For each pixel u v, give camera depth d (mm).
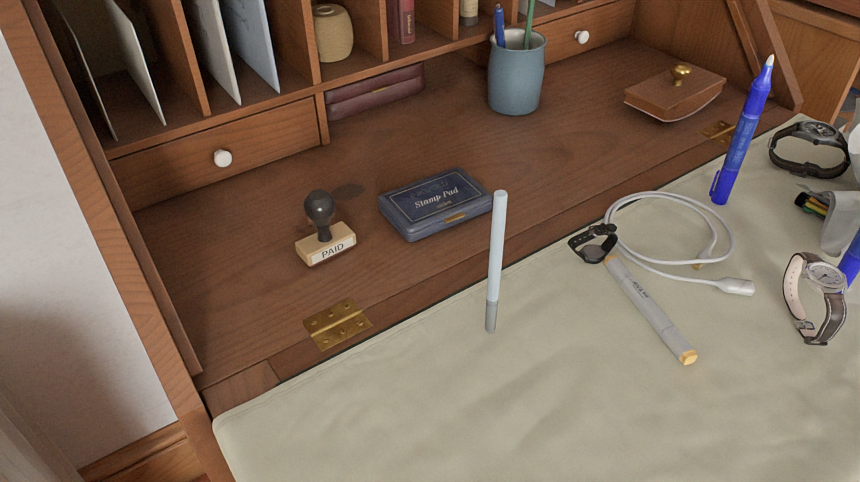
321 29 674
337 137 731
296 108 669
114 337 944
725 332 497
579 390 458
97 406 999
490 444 426
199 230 606
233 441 428
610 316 512
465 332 501
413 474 410
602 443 425
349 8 724
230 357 487
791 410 441
